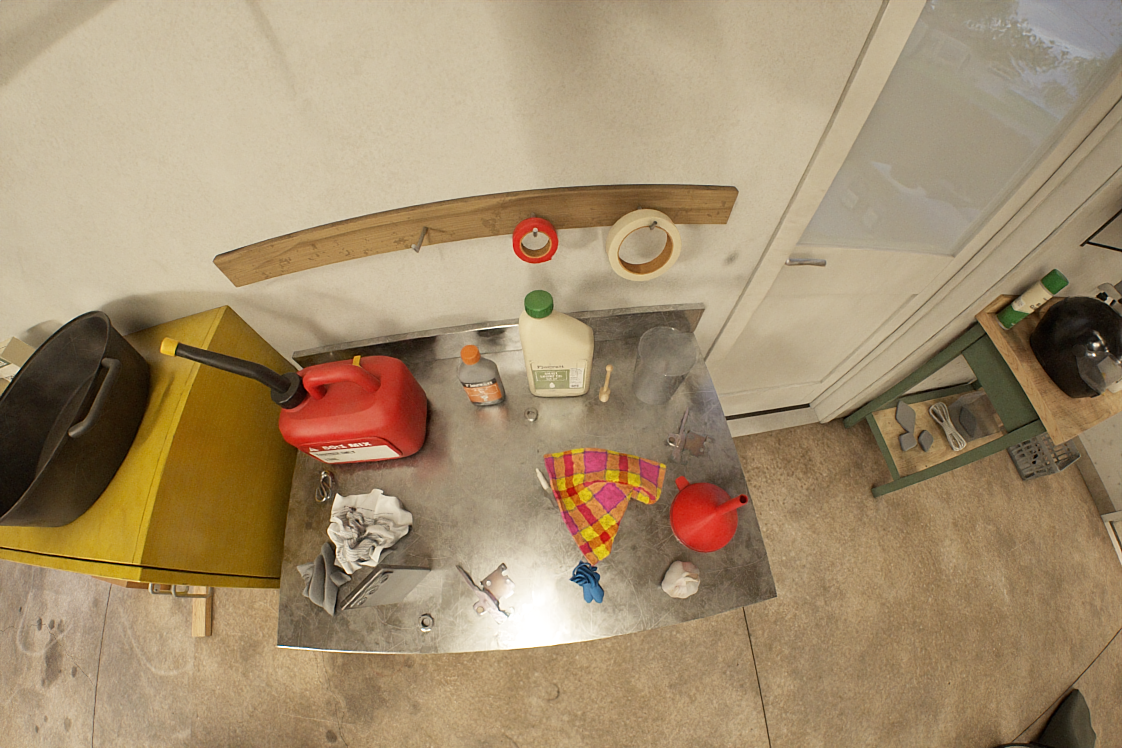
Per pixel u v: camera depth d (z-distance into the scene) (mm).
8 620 833
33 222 229
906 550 1253
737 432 1561
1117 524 1137
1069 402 627
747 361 1170
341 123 300
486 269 535
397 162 357
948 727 847
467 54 269
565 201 430
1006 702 837
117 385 324
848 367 1308
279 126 281
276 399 449
